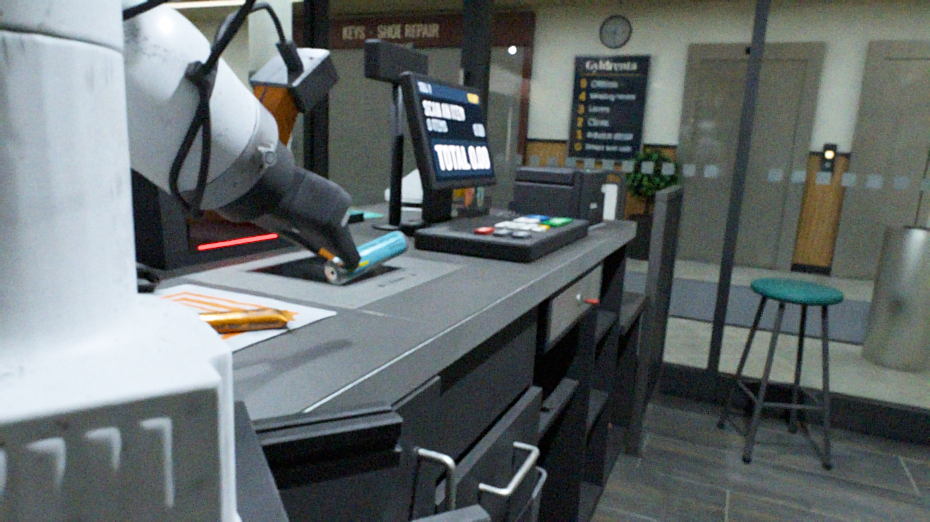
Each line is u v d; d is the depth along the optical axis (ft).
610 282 5.742
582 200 4.816
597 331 5.146
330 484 1.509
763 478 7.194
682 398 9.441
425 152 3.619
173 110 1.009
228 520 0.728
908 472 7.514
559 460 5.054
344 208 1.333
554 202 4.926
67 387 0.575
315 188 1.313
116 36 0.677
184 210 1.196
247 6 0.985
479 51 9.885
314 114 11.417
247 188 1.195
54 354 0.629
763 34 8.241
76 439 0.549
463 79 9.920
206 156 1.074
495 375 2.734
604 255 4.415
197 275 2.643
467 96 4.278
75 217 0.636
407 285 2.661
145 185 2.674
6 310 0.603
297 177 1.316
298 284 2.577
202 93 1.026
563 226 4.073
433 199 4.094
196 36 1.055
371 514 1.719
